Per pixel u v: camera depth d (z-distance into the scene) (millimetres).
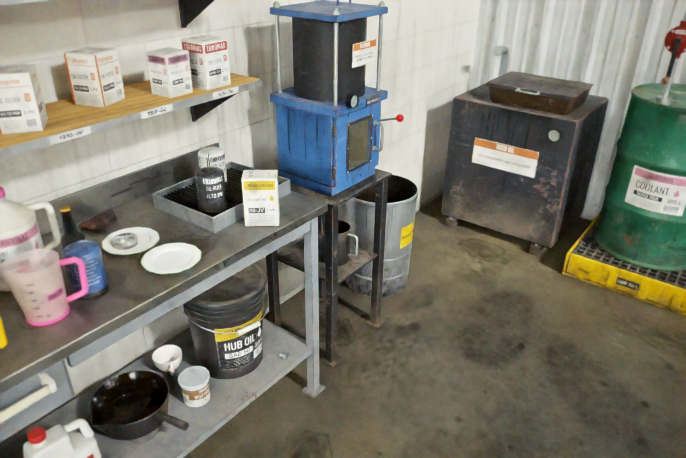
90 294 1481
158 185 2093
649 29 3231
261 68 2375
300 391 2444
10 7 1546
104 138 1895
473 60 3981
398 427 2274
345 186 2318
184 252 1691
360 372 2551
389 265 2960
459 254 3472
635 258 3081
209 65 1800
